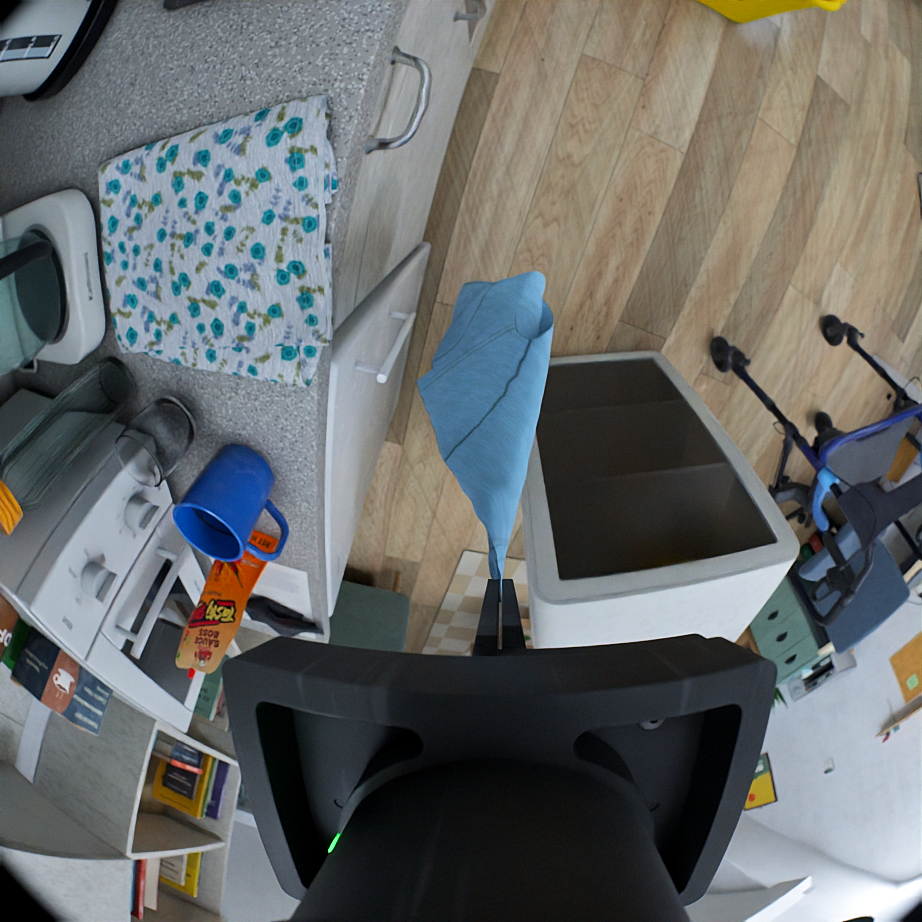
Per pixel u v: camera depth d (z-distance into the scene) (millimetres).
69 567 207
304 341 286
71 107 119
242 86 168
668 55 650
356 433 602
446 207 988
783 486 950
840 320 999
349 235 345
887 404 1292
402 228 613
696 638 76
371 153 310
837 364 1201
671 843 52
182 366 308
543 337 271
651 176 898
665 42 623
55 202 152
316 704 52
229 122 180
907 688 951
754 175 838
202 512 344
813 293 1042
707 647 61
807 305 1074
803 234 920
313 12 139
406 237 684
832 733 1341
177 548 420
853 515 604
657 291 1114
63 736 296
